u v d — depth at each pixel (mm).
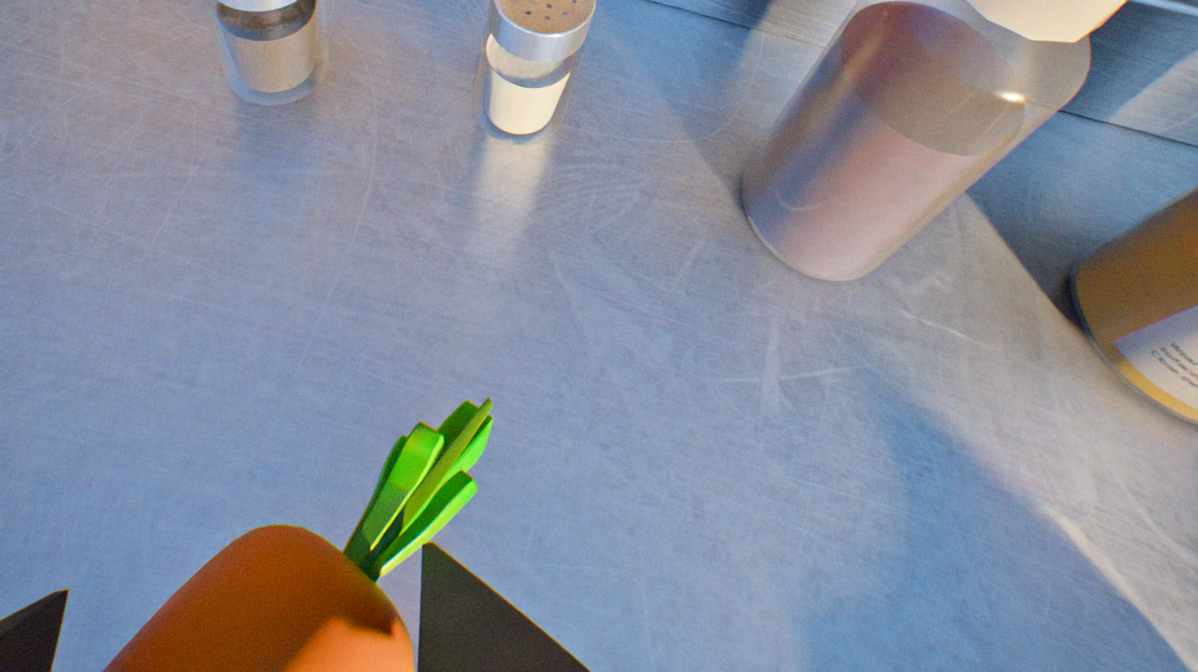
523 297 308
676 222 338
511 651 87
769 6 397
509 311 304
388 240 312
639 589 260
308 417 272
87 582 242
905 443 302
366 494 262
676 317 314
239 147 325
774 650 258
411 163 333
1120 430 321
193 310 286
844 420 302
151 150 318
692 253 331
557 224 328
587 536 266
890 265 344
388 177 328
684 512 275
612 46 389
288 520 255
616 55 386
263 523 254
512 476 272
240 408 270
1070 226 373
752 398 301
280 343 284
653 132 363
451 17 382
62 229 295
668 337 309
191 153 320
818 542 277
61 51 337
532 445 278
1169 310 306
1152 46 372
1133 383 327
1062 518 298
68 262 289
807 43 412
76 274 287
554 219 329
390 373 284
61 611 118
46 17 345
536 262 317
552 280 314
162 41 348
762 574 269
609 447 282
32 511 249
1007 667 270
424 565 113
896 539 282
